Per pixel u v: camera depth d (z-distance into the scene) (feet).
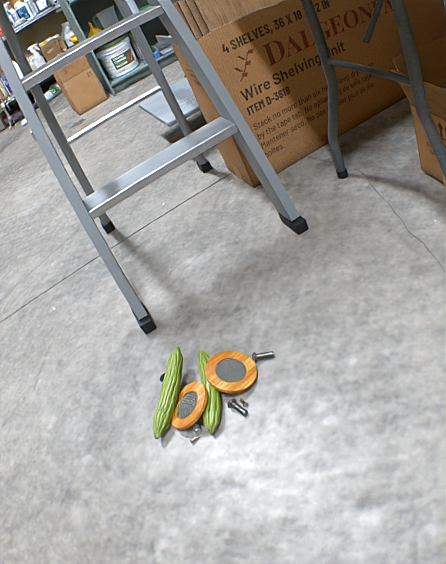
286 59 3.932
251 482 2.347
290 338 2.997
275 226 3.909
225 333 3.242
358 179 3.959
